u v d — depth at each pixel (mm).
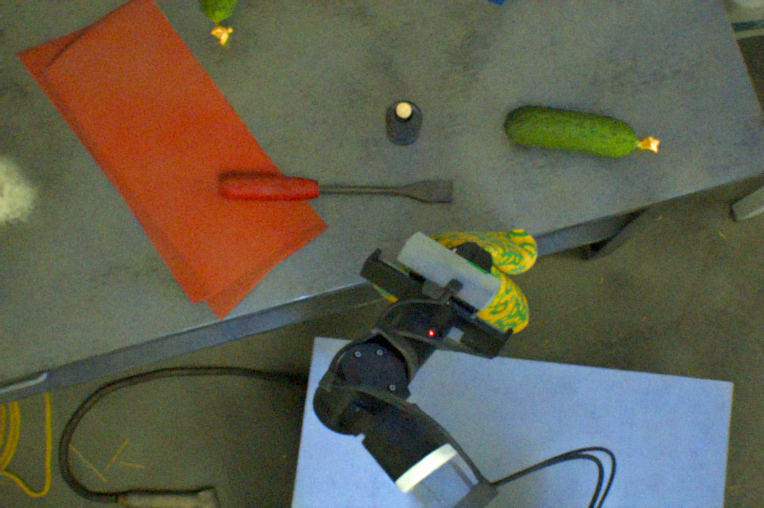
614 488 1555
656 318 2393
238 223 1504
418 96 1528
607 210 1509
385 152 1519
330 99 1528
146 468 2359
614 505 1552
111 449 2364
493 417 1566
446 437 1128
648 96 1527
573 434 1563
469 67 1532
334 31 1539
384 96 1528
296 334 2391
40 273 1500
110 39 1534
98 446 2364
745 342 2387
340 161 1517
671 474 1557
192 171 1513
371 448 1148
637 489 1555
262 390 2377
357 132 1522
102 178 1515
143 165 1514
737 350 2385
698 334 2389
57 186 1514
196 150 1516
